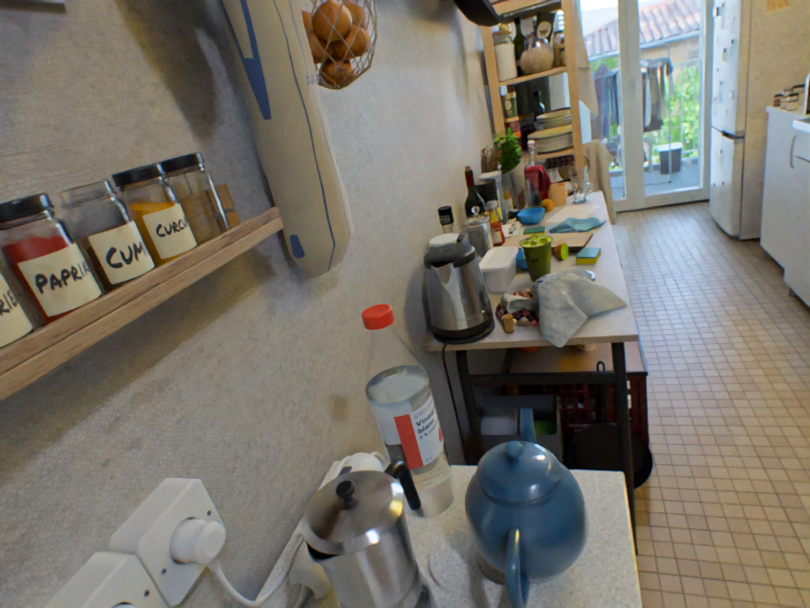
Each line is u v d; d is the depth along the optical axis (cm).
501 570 49.1
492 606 50.0
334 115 89.5
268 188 68.6
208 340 55.5
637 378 152.1
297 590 52.1
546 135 261.9
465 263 114.4
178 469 50.1
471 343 120.8
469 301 116.8
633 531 137.2
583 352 165.7
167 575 43.7
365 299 95.5
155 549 42.7
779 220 255.6
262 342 64.5
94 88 44.9
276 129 60.1
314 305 77.5
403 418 55.8
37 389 38.2
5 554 35.3
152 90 51.0
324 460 76.6
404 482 50.1
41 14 40.9
